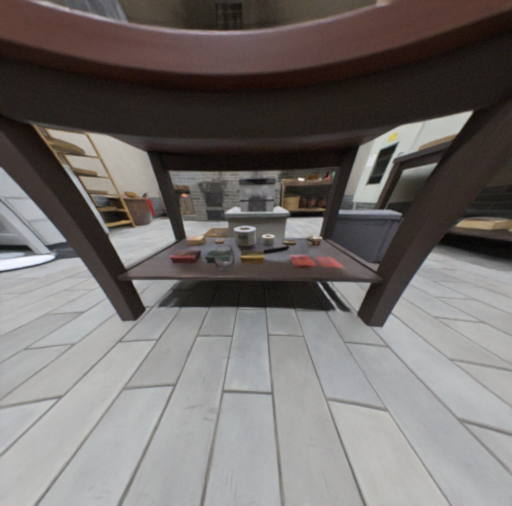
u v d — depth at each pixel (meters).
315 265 0.620
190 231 2.178
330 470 0.329
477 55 0.317
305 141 0.628
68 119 0.369
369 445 0.357
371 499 0.314
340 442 0.358
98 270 0.530
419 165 1.424
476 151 0.358
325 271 0.572
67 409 0.427
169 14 2.517
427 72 0.320
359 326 0.608
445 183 0.391
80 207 0.467
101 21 0.288
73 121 0.369
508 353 0.567
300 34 0.277
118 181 2.634
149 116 0.353
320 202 3.336
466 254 1.271
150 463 0.341
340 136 0.606
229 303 0.727
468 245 1.448
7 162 0.398
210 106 0.339
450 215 0.409
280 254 0.737
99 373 0.485
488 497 0.339
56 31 0.298
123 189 2.708
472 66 0.321
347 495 0.313
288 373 0.454
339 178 0.809
